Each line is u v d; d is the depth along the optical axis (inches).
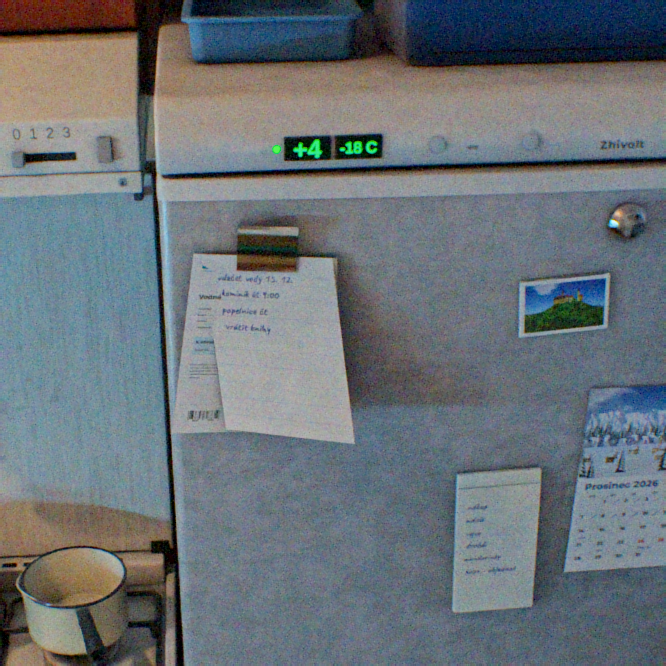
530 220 36.49
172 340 38.22
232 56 40.56
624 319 38.26
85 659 63.36
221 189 35.83
